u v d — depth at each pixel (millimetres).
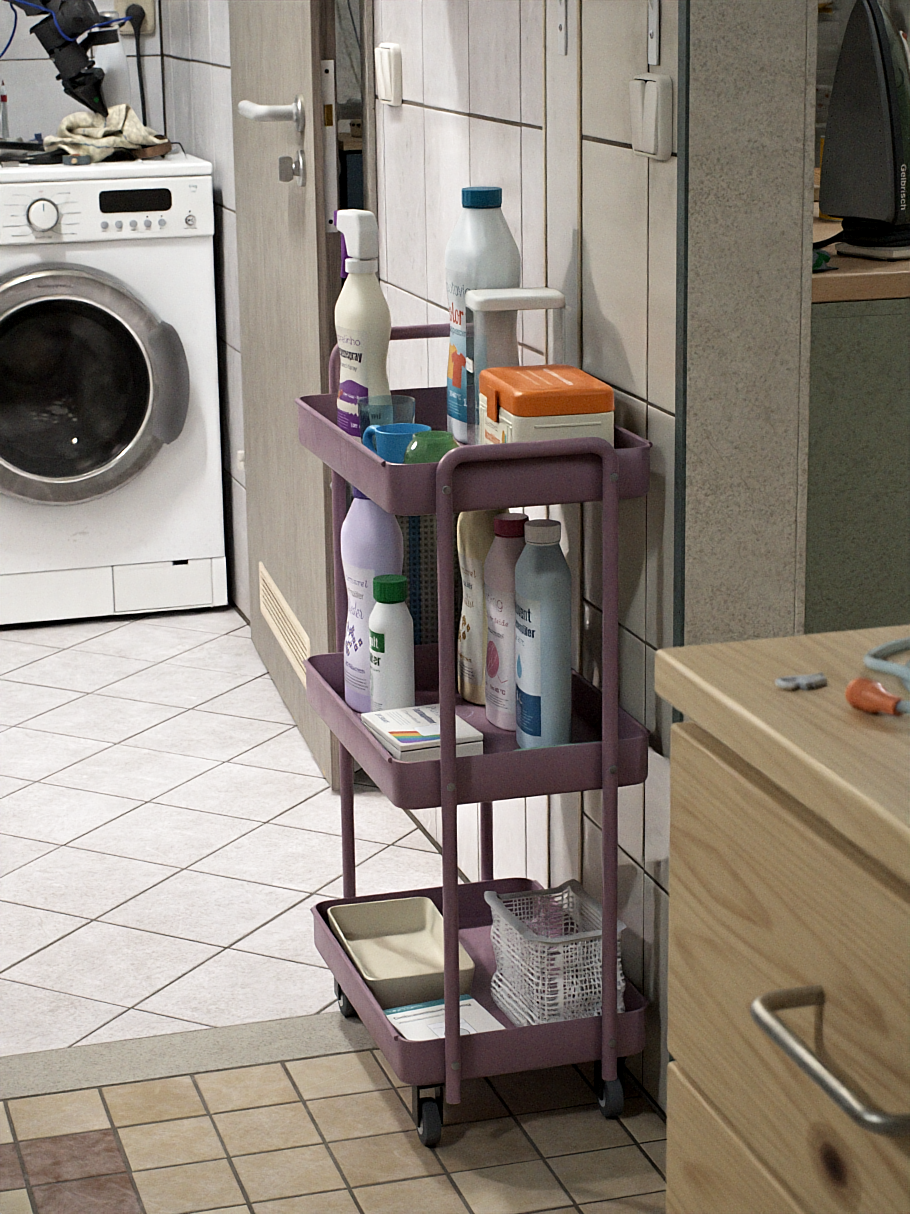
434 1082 2537
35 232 4399
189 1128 2630
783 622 2489
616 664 2464
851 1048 1083
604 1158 2551
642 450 2434
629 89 2425
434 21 3109
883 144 2604
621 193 2521
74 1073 2763
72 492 4497
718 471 2428
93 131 4469
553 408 2421
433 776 2453
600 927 2647
